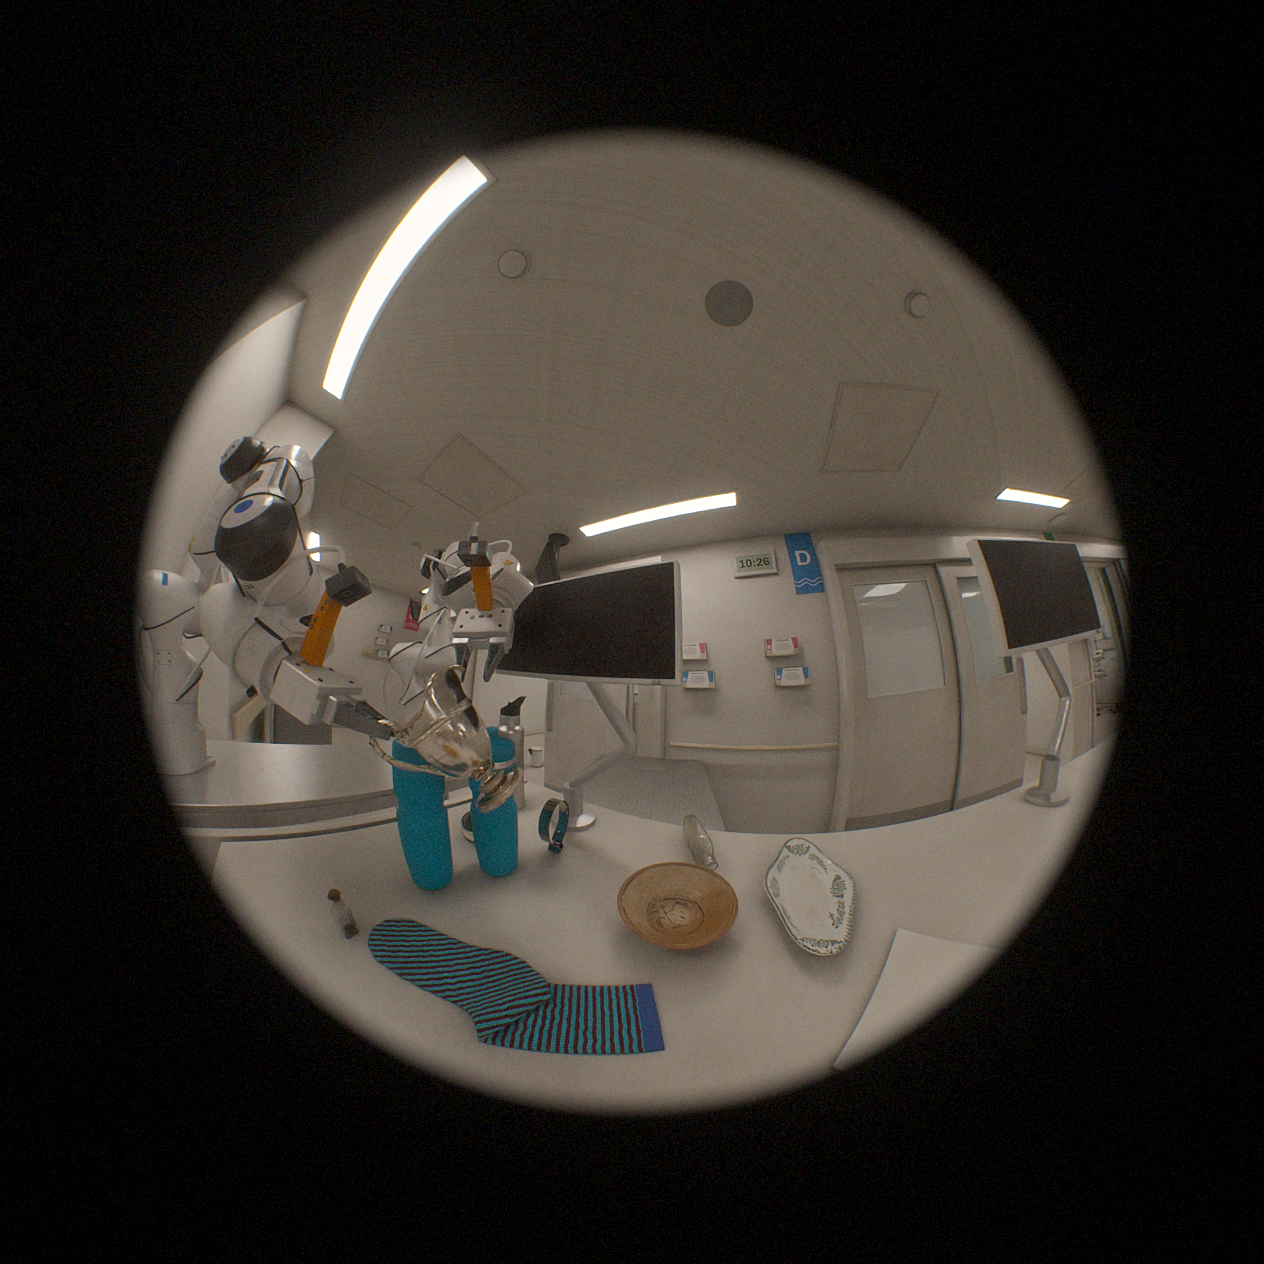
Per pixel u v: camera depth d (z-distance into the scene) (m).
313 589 0.158
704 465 1.213
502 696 4.124
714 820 0.748
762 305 0.361
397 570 2.488
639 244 0.217
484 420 0.870
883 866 0.150
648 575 0.441
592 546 2.183
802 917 0.128
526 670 0.512
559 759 1.967
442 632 0.671
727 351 0.574
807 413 0.752
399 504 1.330
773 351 0.525
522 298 0.364
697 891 0.202
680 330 0.519
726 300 0.374
